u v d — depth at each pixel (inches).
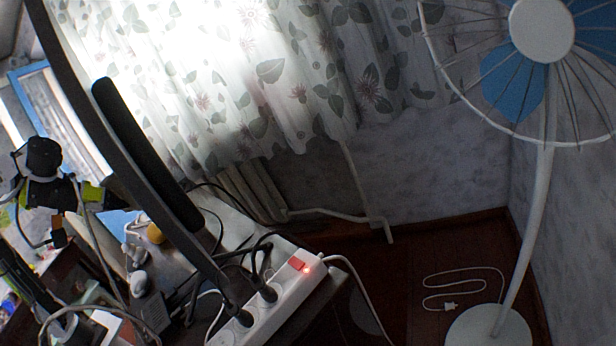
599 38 4.60
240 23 27.01
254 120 37.17
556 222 20.51
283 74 31.24
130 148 14.87
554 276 20.63
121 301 8.85
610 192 10.63
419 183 42.38
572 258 16.67
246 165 50.89
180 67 33.90
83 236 59.94
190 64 34.58
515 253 33.44
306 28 26.31
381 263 46.04
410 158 40.03
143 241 31.78
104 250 65.92
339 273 15.23
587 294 13.09
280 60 30.65
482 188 39.24
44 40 6.42
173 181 17.31
